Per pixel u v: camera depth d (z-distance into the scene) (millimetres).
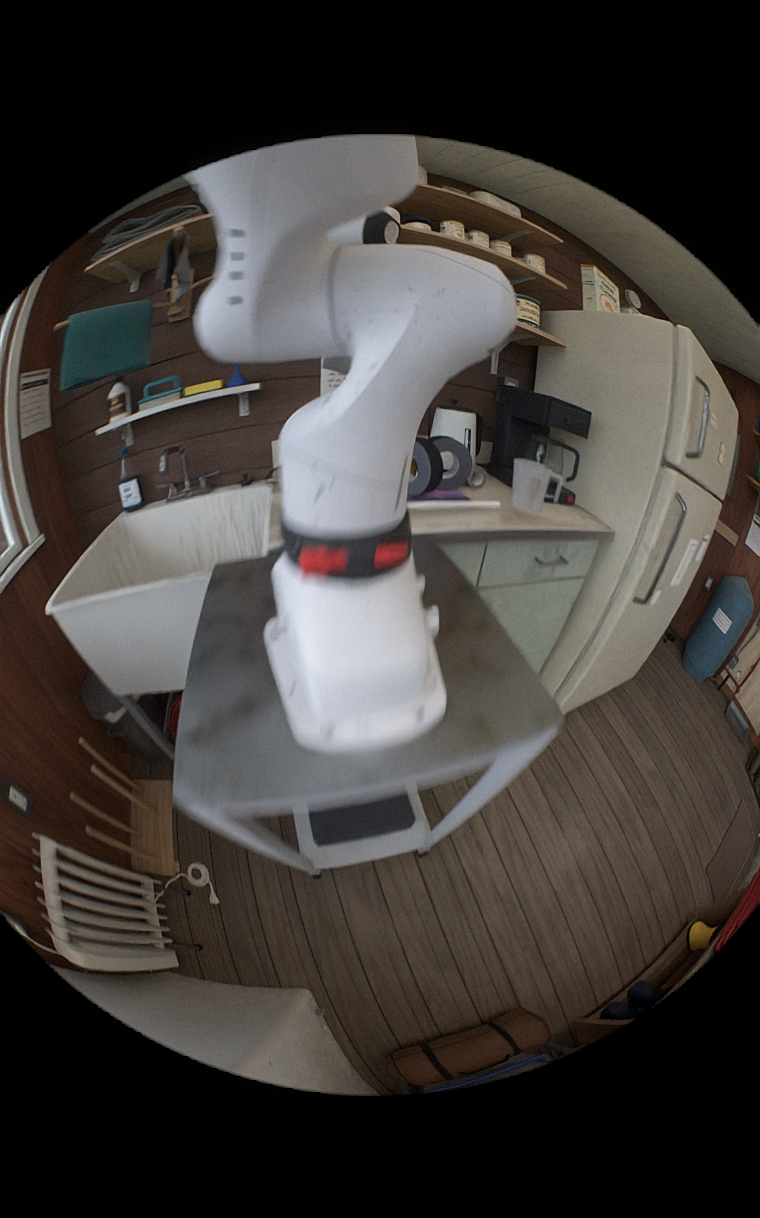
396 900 711
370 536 239
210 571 520
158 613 534
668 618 992
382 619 248
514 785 1032
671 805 784
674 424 407
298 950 534
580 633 950
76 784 557
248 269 80
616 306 431
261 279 90
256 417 815
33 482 465
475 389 910
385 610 250
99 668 568
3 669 355
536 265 414
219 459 864
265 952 505
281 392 785
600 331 468
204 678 295
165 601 523
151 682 650
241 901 648
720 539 1193
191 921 528
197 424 762
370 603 248
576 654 977
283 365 726
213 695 280
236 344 155
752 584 934
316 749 248
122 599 484
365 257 100
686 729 1089
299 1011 241
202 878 671
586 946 414
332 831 650
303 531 240
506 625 878
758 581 868
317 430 187
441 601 409
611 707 1283
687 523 604
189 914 549
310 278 107
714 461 464
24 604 484
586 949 402
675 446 434
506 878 743
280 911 646
